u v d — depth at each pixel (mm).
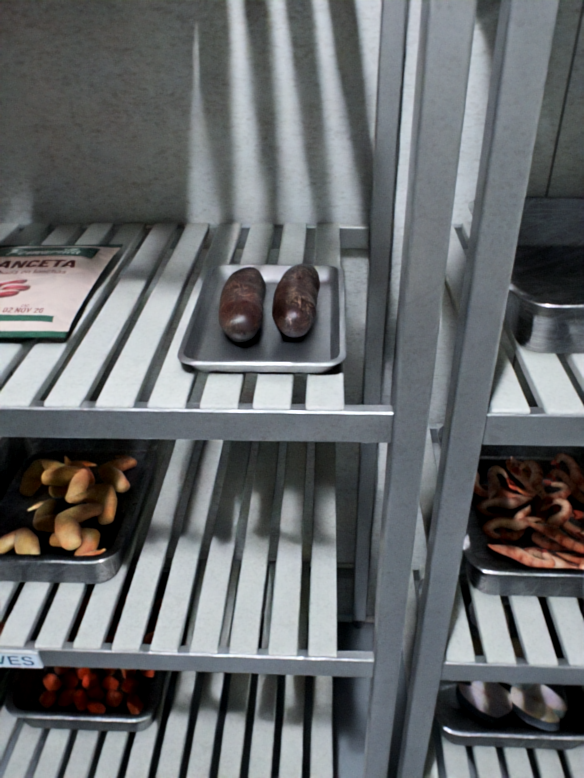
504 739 1089
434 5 431
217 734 1340
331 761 1097
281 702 1394
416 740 917
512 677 832
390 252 1057
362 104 938
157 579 939
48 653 856
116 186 1022
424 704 868
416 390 597
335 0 869
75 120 970
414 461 643
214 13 885
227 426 636
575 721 1139
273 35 896
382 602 760
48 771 1093
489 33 881
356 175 993
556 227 912
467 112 936
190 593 919
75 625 1302
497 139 475
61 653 854
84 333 1171
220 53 911
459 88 457
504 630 857
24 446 1156
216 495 1369
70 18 897
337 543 1429
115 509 1024
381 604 763
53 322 732
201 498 1071
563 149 957
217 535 1004
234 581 1408
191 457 1162
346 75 918
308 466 1313
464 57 447
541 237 919
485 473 1104
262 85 931
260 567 951
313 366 658
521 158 481
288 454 1158
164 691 1205
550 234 917
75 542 927
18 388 658
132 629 870
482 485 1062
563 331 671
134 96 948
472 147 962
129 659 854
